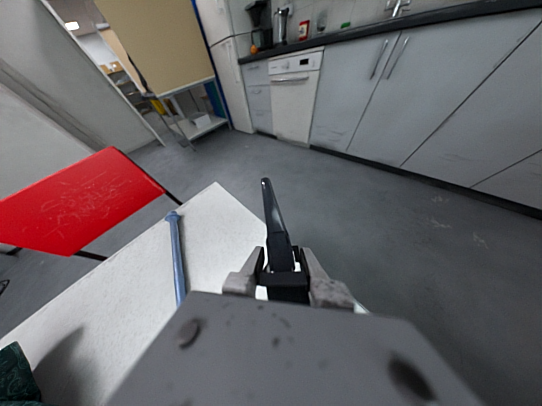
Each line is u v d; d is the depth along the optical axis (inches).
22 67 62.14
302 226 36.94
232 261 6.30
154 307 5.66
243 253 6.45
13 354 4.20
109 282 6.82
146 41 47.37
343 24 36.68
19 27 56.47
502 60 19.27
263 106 61.23
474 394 16.85
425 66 24.60
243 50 53.04
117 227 51.82
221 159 70.41
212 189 10.13
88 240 17.11
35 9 56.81
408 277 25.79
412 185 38.64
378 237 31.44
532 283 21.96
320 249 32.21
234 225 7.60
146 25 45.35
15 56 59.43
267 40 51.25
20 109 47.83
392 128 34.11
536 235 25.89
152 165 83.57
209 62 63.99
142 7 42.66
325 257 30.89
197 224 8.19
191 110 127.49
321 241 33.37
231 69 57.99
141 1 41.86
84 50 56.26
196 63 60.84
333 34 29.65
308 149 60.72
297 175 50.76
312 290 2.11
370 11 35.19
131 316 5.60
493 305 21.35
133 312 5.69
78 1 107.13
